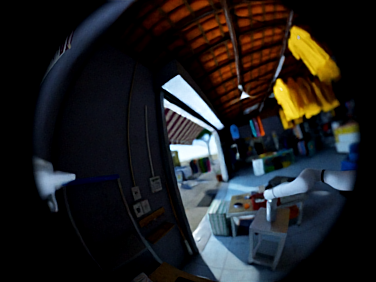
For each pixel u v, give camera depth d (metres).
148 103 1.023
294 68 1.846
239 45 1.175
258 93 3.250
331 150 1.292
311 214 0.465
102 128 0.496
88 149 0.374
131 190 0.586
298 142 3.105
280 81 0.874
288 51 1.179
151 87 1.125
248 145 6.497
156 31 0.688
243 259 0.473
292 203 0.626
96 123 0.453
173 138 3.512
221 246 0.807
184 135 3.928
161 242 0.559
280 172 2.558
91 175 0.351
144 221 0.544
